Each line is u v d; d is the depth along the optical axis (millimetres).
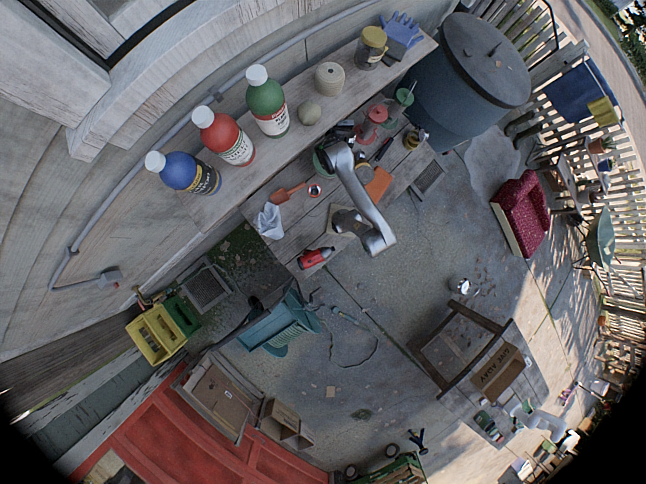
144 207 566
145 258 859
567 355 1256
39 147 180
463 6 780
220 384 1331
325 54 626
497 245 1679
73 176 274
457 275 1611
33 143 168
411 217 1762
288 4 334
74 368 542
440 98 816
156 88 260
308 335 1594
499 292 1584
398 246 1721
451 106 794
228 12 242
